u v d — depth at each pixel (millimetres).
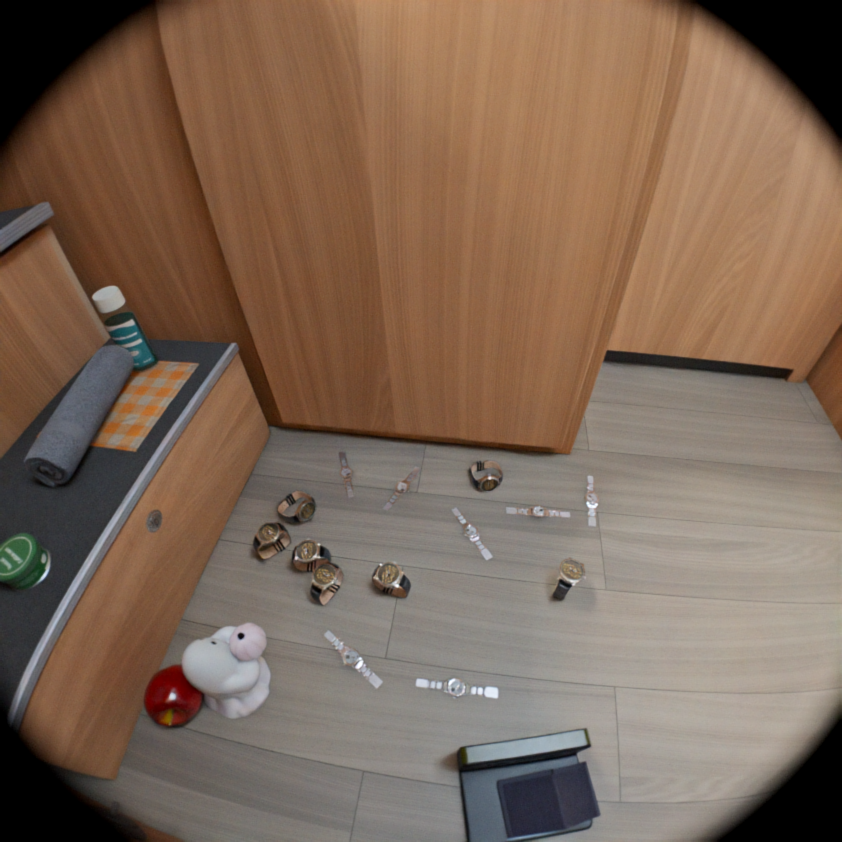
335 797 523
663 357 1076
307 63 456
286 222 607
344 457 913
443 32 419
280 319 736
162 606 636
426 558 758
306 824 500
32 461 529
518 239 579
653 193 523
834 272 812
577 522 798
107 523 528
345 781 537
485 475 876
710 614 670
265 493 859
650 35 386
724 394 1020
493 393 788
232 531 802
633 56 405
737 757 524
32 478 579
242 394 828
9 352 606
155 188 608
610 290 611
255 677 555
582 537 777
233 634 556
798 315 902
